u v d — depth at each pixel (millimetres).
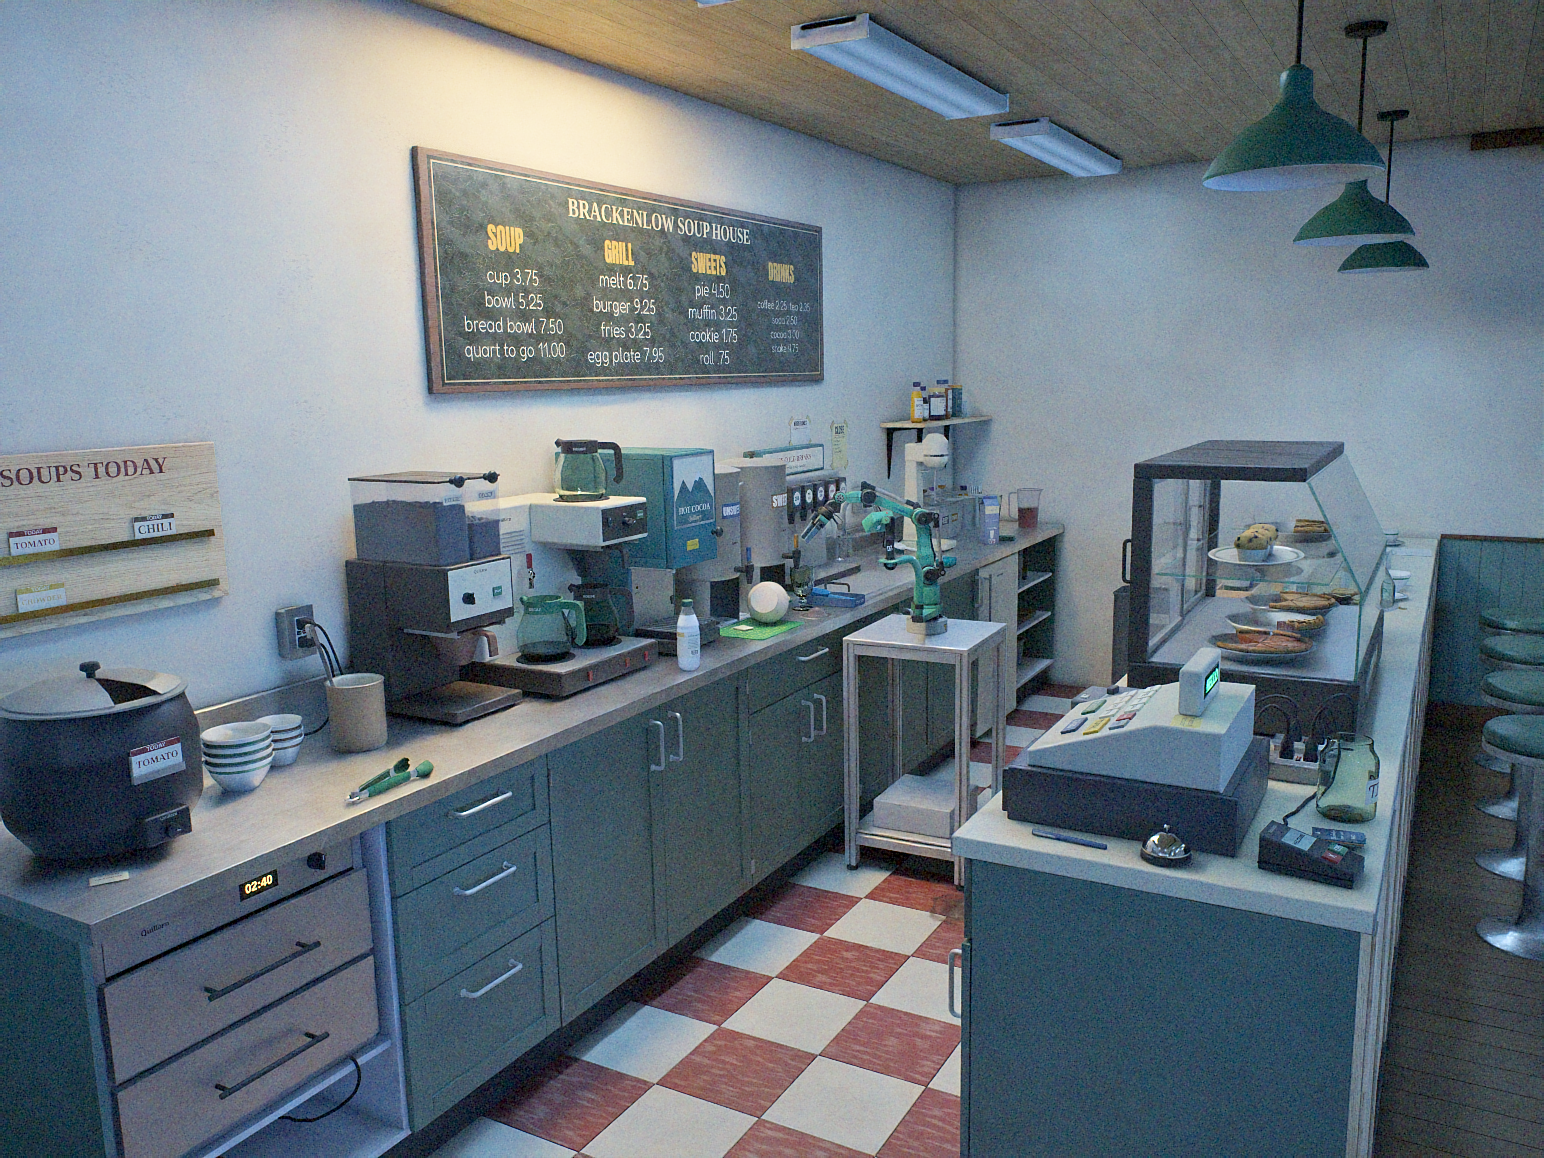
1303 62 4036
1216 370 6090
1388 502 5804
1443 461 5662
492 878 2737
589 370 3920
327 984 2441
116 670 2318
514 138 3579
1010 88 4331
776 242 4908
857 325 5666
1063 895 2123
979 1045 2254
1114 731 2179
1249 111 4809
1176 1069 2072
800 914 3968
